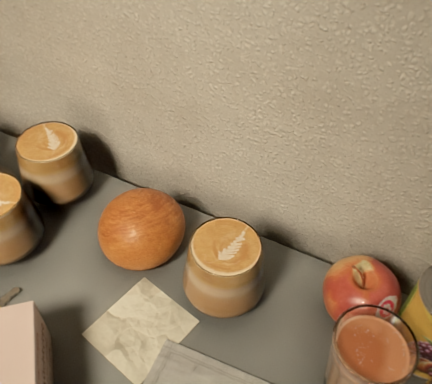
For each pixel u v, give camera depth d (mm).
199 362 494
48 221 616
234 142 553
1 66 658
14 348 425
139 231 534
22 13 569
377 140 463
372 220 537
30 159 565
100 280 560
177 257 584
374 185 502
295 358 503
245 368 494
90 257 581
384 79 418
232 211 642
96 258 580
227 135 551
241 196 612
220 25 457
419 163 459
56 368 490
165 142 609
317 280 567
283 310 539
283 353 506
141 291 551
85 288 552
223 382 481
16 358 419
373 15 386
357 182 510
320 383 486
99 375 486
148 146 630
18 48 616
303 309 541
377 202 516
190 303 542
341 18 399
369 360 413
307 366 497
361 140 472
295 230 609
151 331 518
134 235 533
